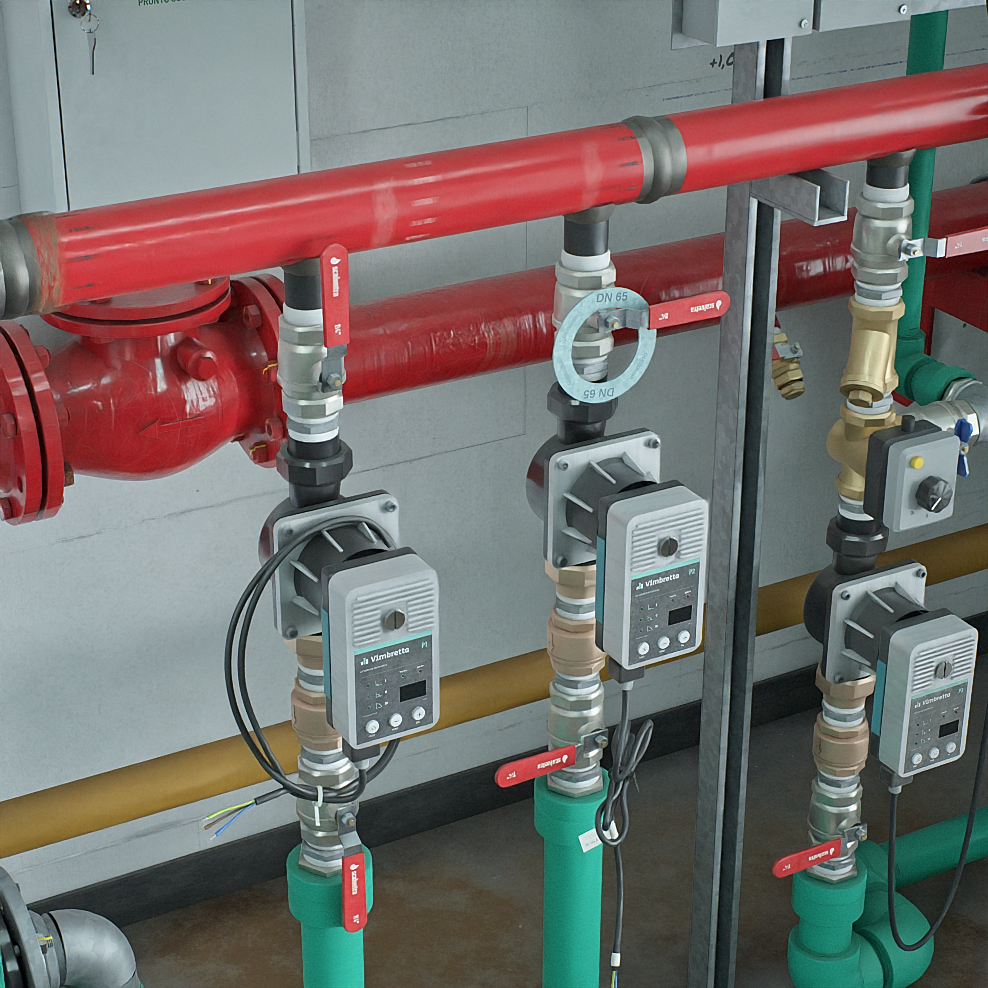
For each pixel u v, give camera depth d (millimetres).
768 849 3053
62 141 2320
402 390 2581
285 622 2020
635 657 2108
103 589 2692
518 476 2943
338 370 1947
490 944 2859
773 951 2846
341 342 1921
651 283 2693
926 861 2886
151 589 2726
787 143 2110
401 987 2779
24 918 2001
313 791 2032
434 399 2829
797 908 2610
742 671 2511
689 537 2081
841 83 2962
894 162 2206
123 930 2885
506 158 1977
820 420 3179
